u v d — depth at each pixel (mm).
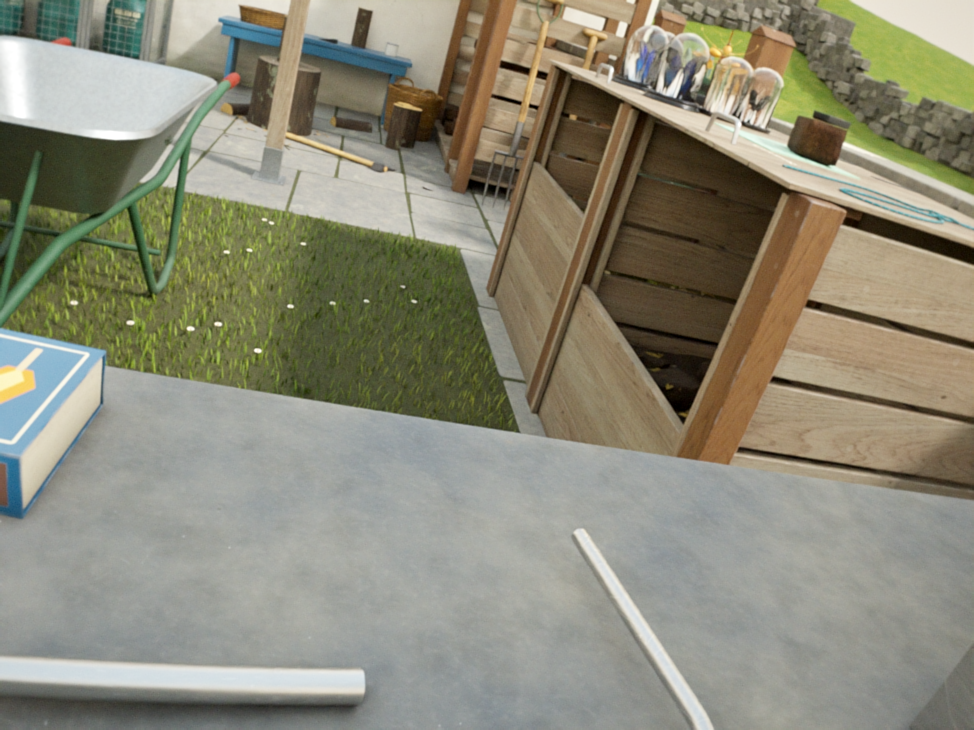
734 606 244
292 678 165
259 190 3123
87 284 1989
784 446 1209
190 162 3232
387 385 1946
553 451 303
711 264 1927
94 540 195
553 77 2389
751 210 1873
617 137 1746
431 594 214
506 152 3798
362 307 2323
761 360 1101
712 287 1958
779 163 1252
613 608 228
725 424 1146
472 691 186
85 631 169
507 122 3854
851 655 236
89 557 190
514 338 2366
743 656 223
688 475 315
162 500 217
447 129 4976
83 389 226
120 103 1881
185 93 1909
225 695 158
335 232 2903
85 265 2087
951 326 1147
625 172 1764
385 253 2839
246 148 3684
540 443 306
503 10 3591
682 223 1864
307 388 1796
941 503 357
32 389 211
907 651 244
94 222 1575
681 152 1780
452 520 247
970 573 303
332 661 183
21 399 205
